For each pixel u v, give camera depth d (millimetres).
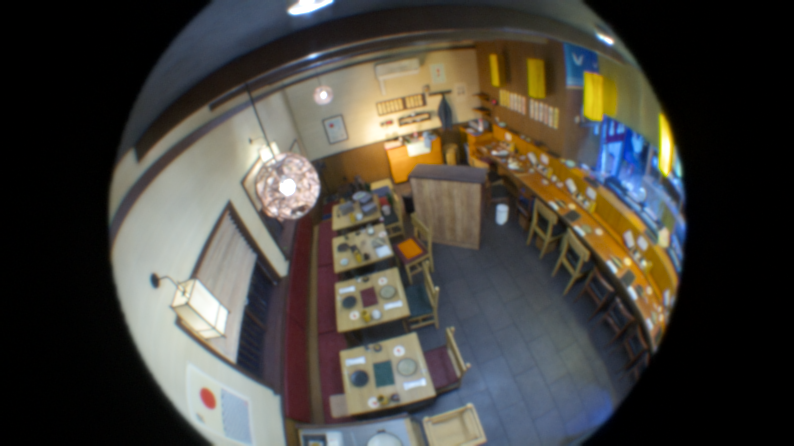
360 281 2583
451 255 3542
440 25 731
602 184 2759
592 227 2378
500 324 2551
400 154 4917
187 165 1189
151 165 801
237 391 1014
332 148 4970
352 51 1565
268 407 1216
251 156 2277
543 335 2280
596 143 3094
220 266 1461
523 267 3085
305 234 3399
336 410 1730
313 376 2064
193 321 818
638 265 1716
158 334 602
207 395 733
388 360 1838
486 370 2171
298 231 3139
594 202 2475
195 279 861
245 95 2254
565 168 2908
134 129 363
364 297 2395
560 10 436
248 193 2057
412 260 3031
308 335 2462
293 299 2340
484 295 2909
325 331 2442
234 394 968
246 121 2244
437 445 1193
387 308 2251
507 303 2739
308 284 3053
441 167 3264
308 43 686
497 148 4335
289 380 1614
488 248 3493
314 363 2182
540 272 2948
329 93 3352
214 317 909
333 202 5223
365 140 5031
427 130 5165
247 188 2159
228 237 1656
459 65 4393
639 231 1733
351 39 715
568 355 1977
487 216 3946
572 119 2751
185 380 631
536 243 3284
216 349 1079
